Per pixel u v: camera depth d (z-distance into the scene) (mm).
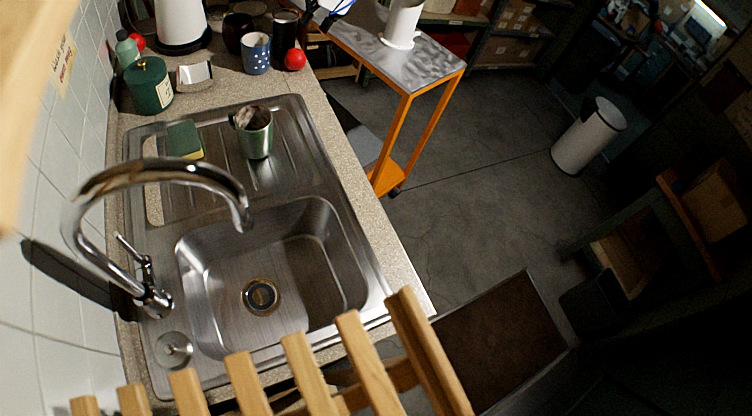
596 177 2407
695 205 1085
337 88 2174
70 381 236
